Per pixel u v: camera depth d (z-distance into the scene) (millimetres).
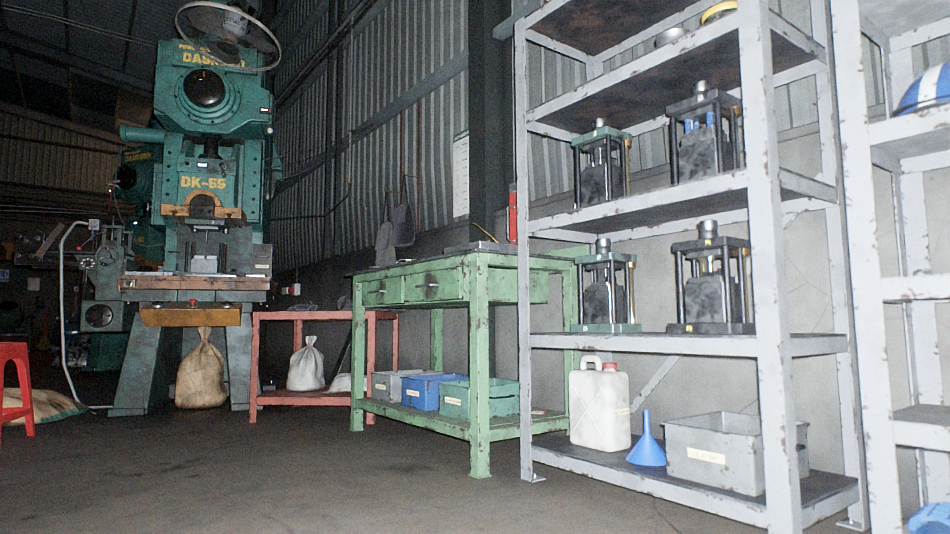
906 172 1371
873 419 1108
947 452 1281
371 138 4620
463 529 1388
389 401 2564
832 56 1518
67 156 13205
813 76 1821
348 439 2497
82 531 1393
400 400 2584
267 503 1601
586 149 1863
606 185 1775
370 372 2735
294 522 1445
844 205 1477
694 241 1485
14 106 12538
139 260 6599
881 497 1090
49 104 12550
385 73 4469
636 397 2004
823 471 1481
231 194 3679
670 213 1772
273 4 7292
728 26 1333
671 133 1576
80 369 6786
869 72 1695
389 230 3836
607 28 2043
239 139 4043
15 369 6856
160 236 6869
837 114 1503
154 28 9001
